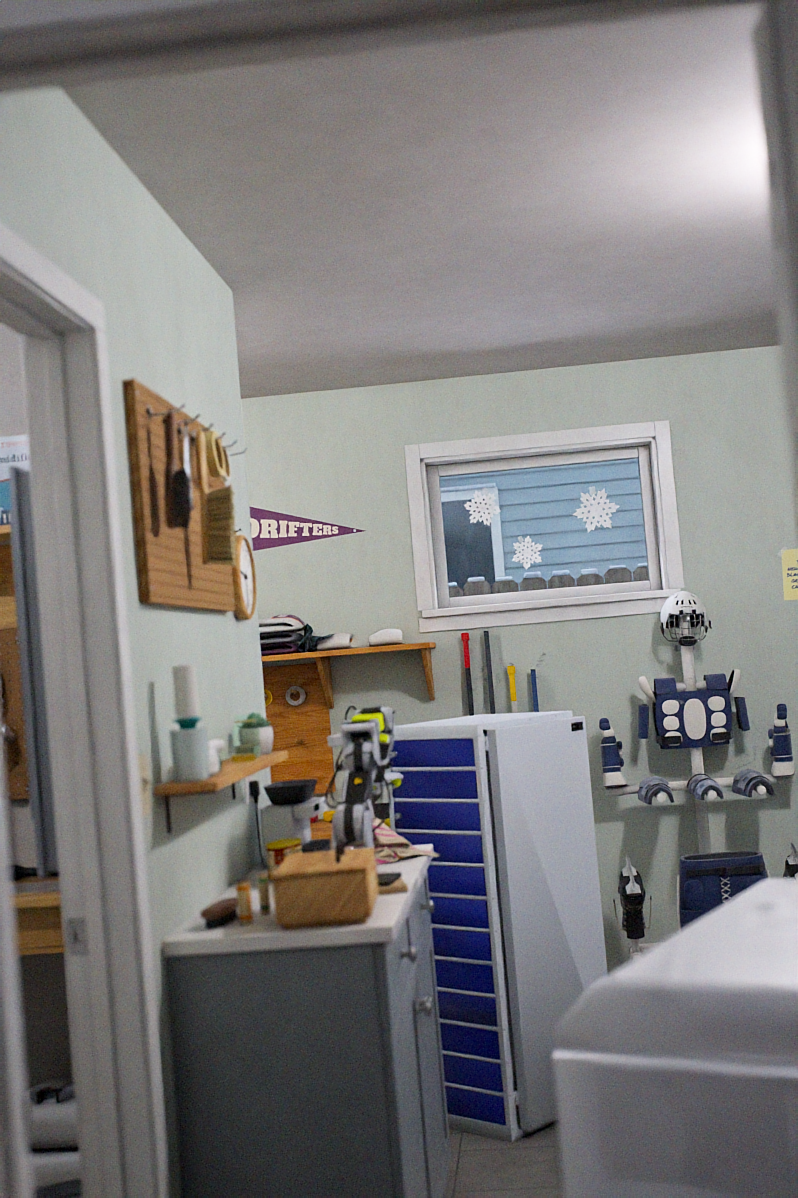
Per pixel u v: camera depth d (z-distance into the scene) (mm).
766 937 1961
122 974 2536
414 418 5527
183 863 2918
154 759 2767
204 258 3651
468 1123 4166
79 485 2573
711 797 4861
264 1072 2689
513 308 4469
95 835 2538
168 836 2820
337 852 2788
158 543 2850
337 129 2841
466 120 2851
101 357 2600
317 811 3593
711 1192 1716
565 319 4682
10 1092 1420
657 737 5247
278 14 1392
